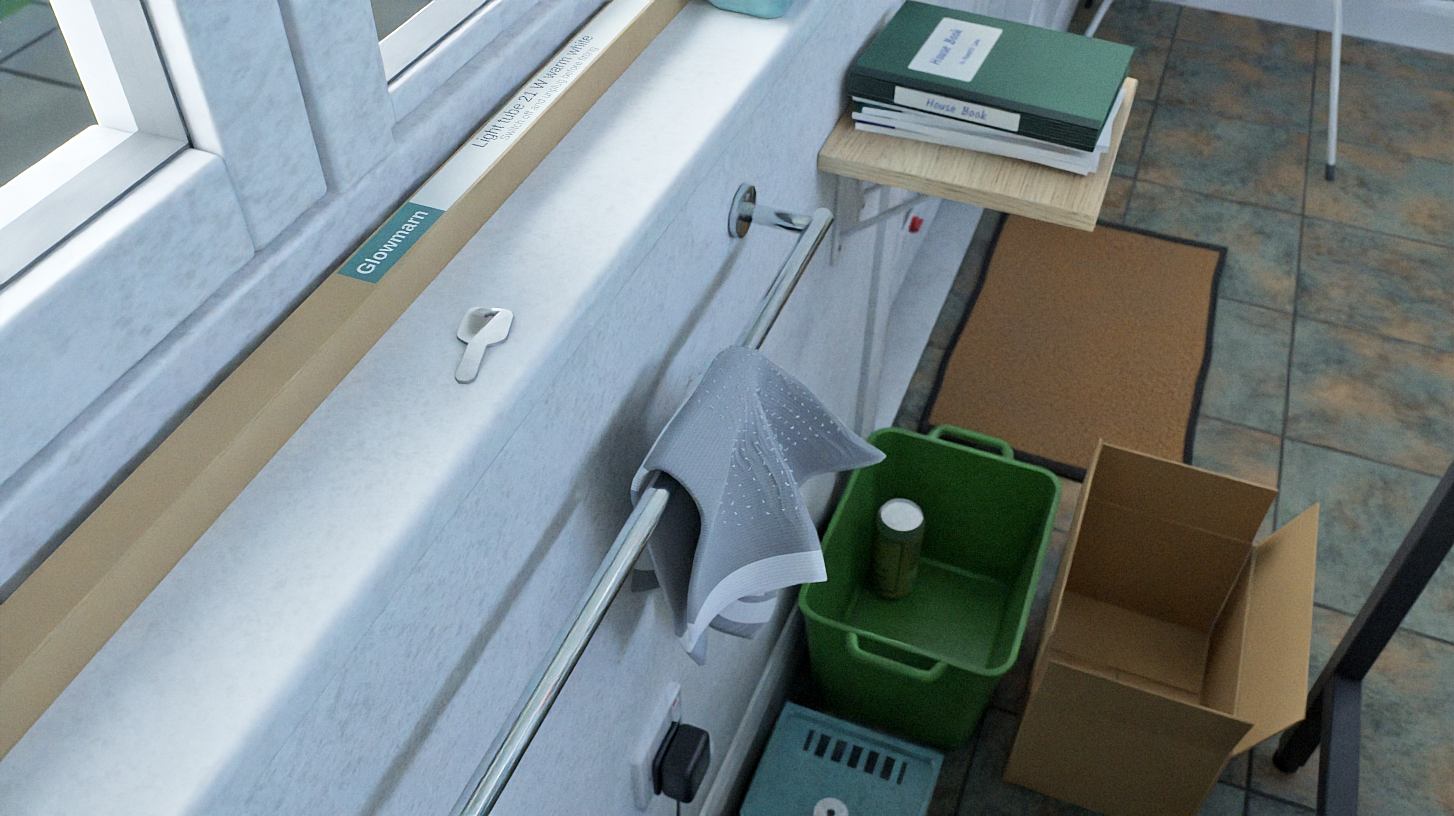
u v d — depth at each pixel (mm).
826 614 1538
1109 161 1019
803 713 1420
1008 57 1041
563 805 850
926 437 1593
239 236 494
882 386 1978
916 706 1449
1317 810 1239
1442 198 2388
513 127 624
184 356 476
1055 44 1058
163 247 455
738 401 713
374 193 569
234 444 463
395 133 586
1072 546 1348
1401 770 1481
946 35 1069
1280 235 2293
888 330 2080
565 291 566
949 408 1933
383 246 550
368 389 518
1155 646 1610
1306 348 2056
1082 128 962
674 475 659
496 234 599
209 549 454
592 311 573
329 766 522
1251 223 2321
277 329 508
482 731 674
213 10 446
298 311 517
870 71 1021
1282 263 2229
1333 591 1682
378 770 567
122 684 411
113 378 449
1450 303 2147
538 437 639
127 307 446
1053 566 1714
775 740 1395
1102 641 1616
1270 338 2075
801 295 1113
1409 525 1769
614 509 784
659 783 1036
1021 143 1004
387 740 567
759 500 759
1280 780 1472
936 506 1654
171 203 453
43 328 412
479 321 547
